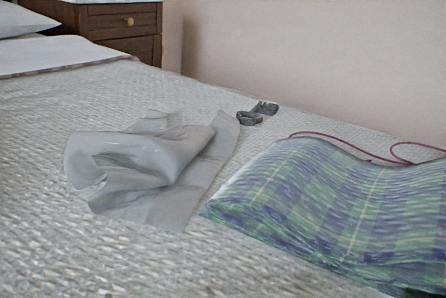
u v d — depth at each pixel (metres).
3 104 0.779
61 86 0.883
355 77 1.916
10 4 1.217
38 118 0.711
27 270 0.399
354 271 0.408
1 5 1.186
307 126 0.815
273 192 0.463
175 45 2.421
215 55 2.345
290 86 2.121
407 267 0.396
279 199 0.455
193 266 0.421
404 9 1.723
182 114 0.815
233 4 2.184
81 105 0.811
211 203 0.469
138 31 1.654
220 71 2.356
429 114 1.780
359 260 0.405
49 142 0.632
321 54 1.979
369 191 0.504
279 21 2.058
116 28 1.563
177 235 0.451
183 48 2.469
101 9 1.483
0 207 0.487
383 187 0.508
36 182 0.529
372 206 0.472
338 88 1.977
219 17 2.258
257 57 2.187
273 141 0.708
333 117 2.032
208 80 2.426
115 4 1.526
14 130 0.663
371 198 0.488
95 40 1.502
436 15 1.665
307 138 0.609
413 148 0.758
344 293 0.407
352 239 0.423
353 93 1.942
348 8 1.850
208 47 2.358
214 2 2.250
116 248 0.425
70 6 1.423
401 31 1.752
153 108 0.832
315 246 0.423
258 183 0.478
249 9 2.137
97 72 1.026
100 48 1.169
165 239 0.443
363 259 0.404
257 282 0.409
